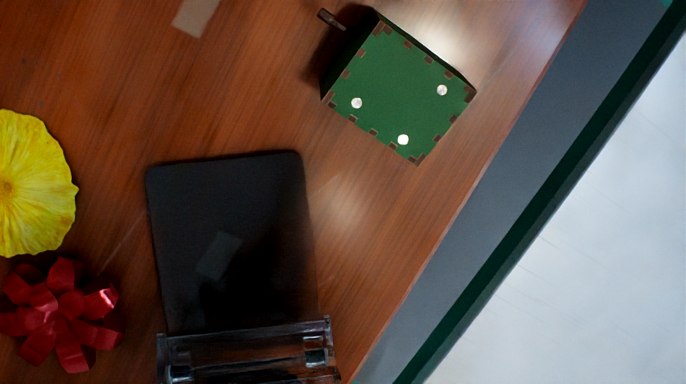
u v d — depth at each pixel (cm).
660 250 54.1
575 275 53.8
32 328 37.1
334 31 35.6
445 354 55.0
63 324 37.9
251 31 35.1
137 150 36.5
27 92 34.6
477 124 38.5
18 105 34.8
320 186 38.6
